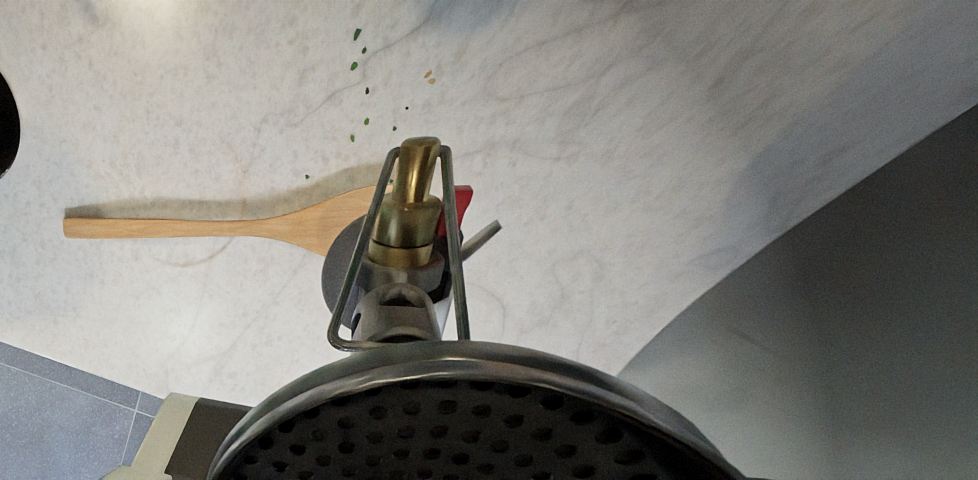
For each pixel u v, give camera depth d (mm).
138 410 1286
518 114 285
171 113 305
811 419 476
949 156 412
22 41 300
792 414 474
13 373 1289
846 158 294
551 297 321
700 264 309
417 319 82
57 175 329
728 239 305
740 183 296
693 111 285
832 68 283
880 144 293
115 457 1358
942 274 436
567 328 328
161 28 288
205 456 72
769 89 284
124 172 323
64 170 327
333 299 119
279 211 321
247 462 58
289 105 295
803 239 425
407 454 54
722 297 439
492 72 280
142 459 73
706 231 303
